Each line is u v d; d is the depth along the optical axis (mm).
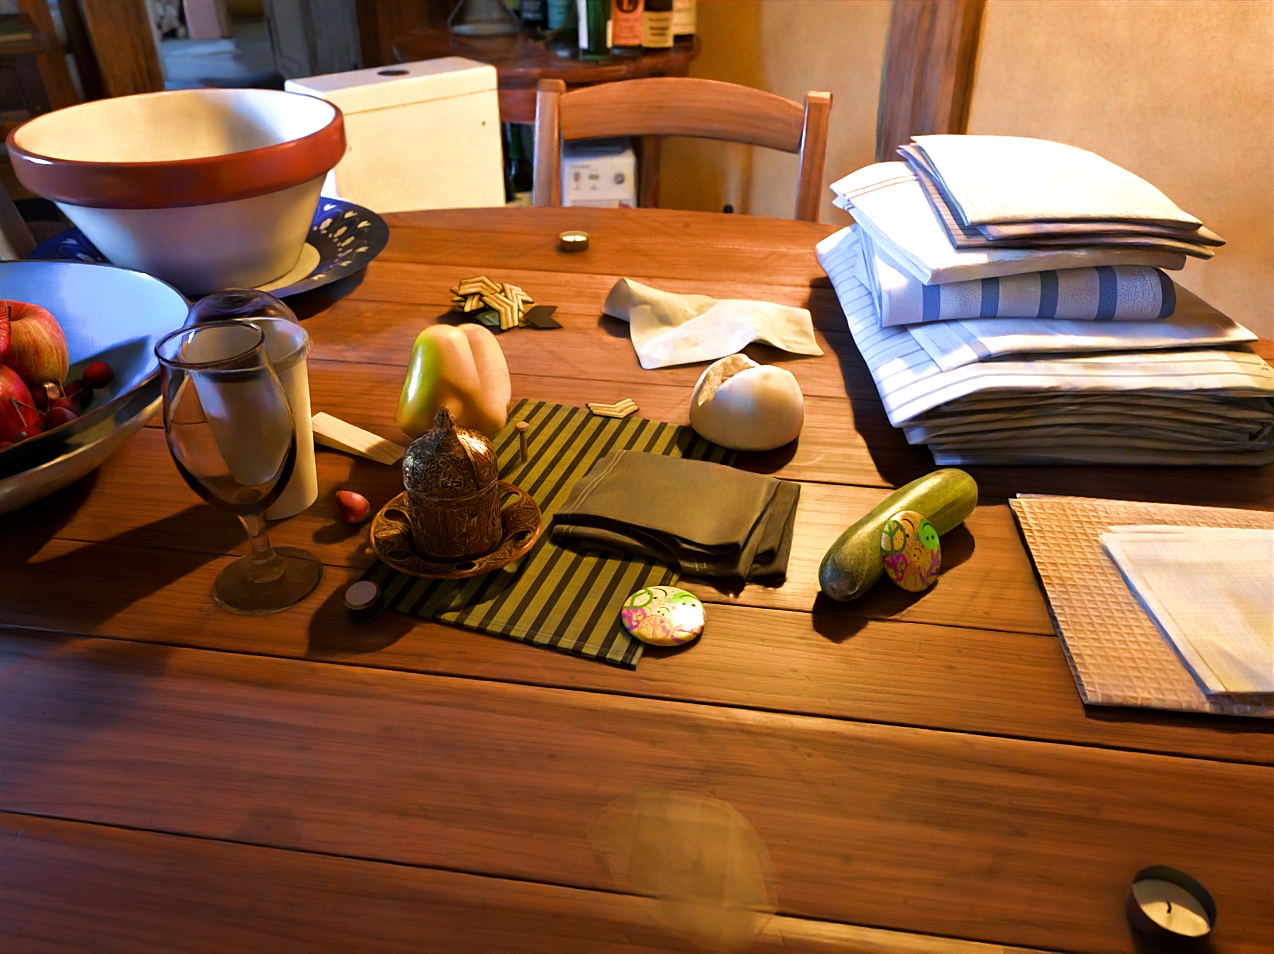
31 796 547
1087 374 816
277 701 608
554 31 2596
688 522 734
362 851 519
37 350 811
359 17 3765
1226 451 841
